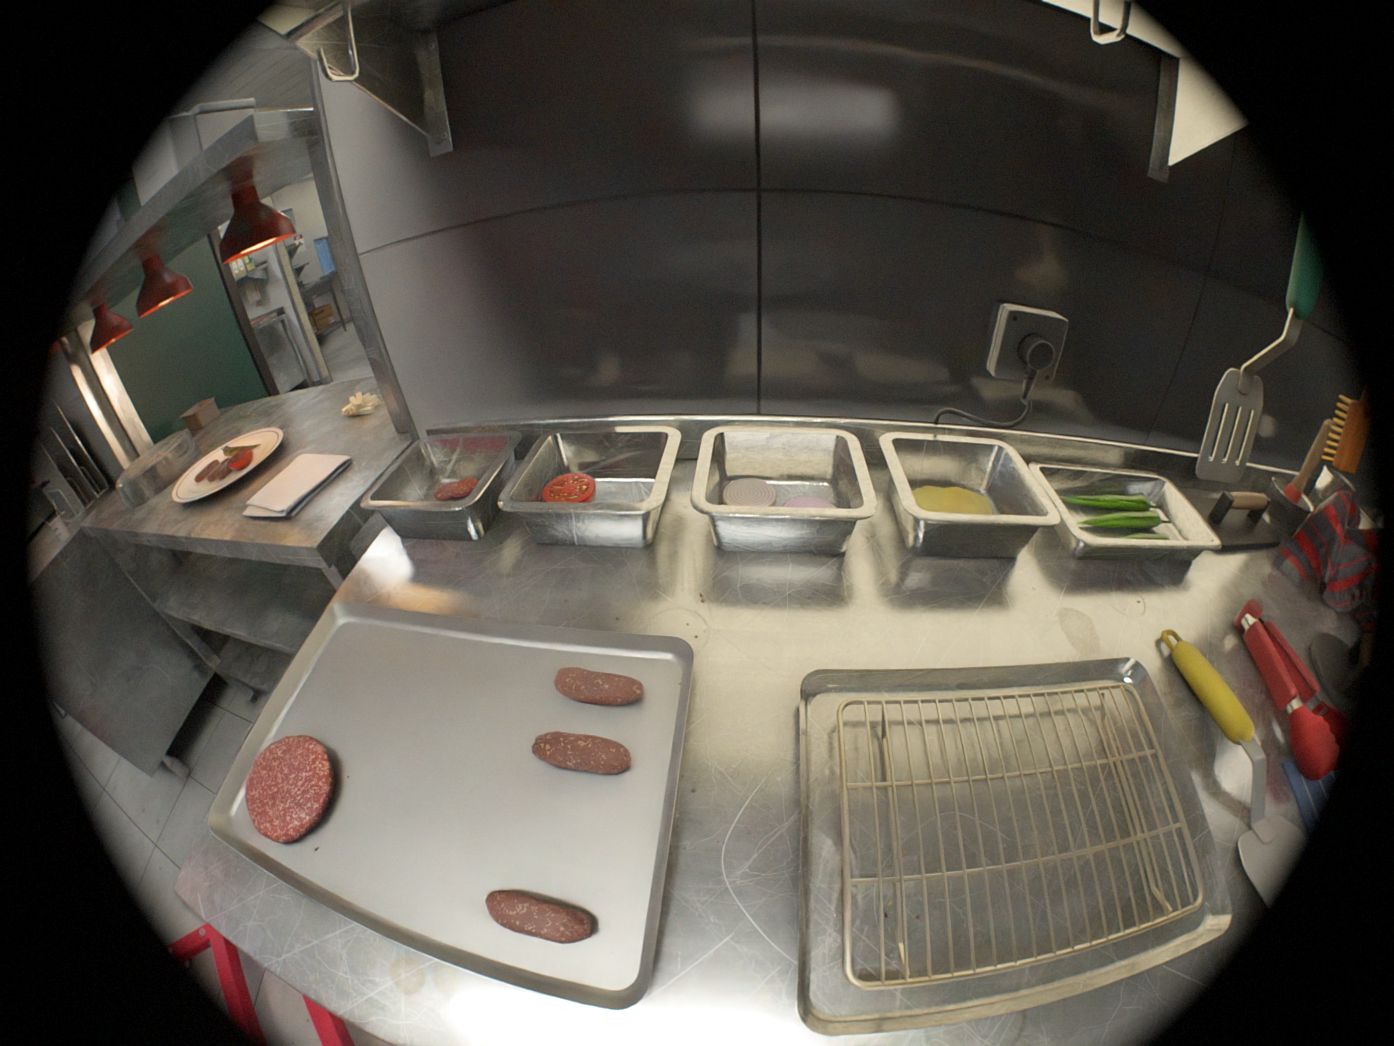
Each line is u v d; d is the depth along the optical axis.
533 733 0.333
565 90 0.348
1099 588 0.402
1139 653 0.336
